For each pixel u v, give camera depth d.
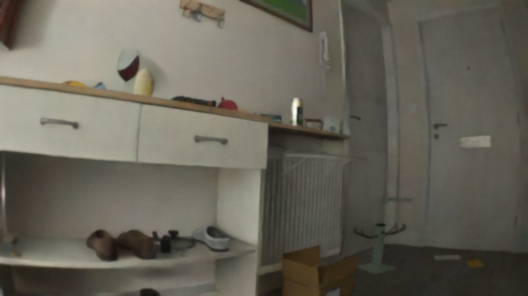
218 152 0.954
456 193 2.021
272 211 1.382
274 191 1.392
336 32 1.966
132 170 1.049
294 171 1.484
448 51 2.143
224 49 1.367
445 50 2.166
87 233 0.929
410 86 2.445
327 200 1.643
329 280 1.221
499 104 1.763
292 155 1.409
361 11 2.362
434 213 2.155
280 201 1.413
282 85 1.595
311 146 1.720
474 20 1.913
